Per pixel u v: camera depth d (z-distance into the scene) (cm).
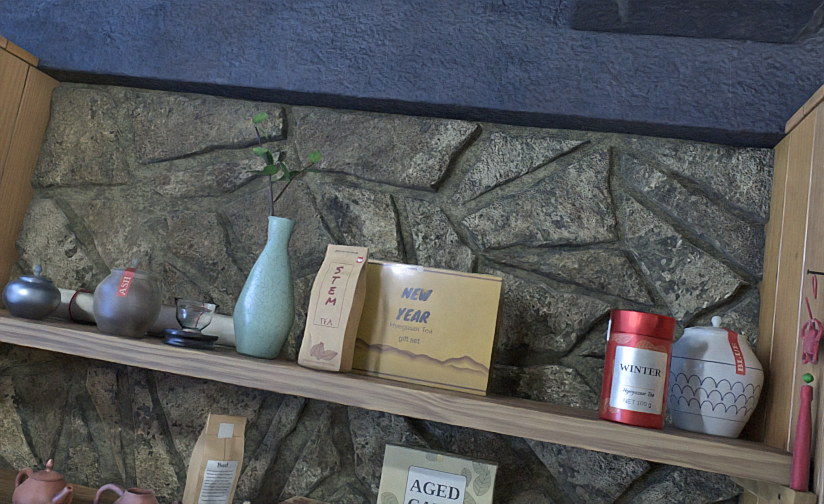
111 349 98.3
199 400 123.1
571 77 114.5
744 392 93.3
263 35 126.2
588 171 117.5
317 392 91.9
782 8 99.0
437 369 102.3
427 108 121.5
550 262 116.0
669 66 111.9
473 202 121.6
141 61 130.0
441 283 104.2
